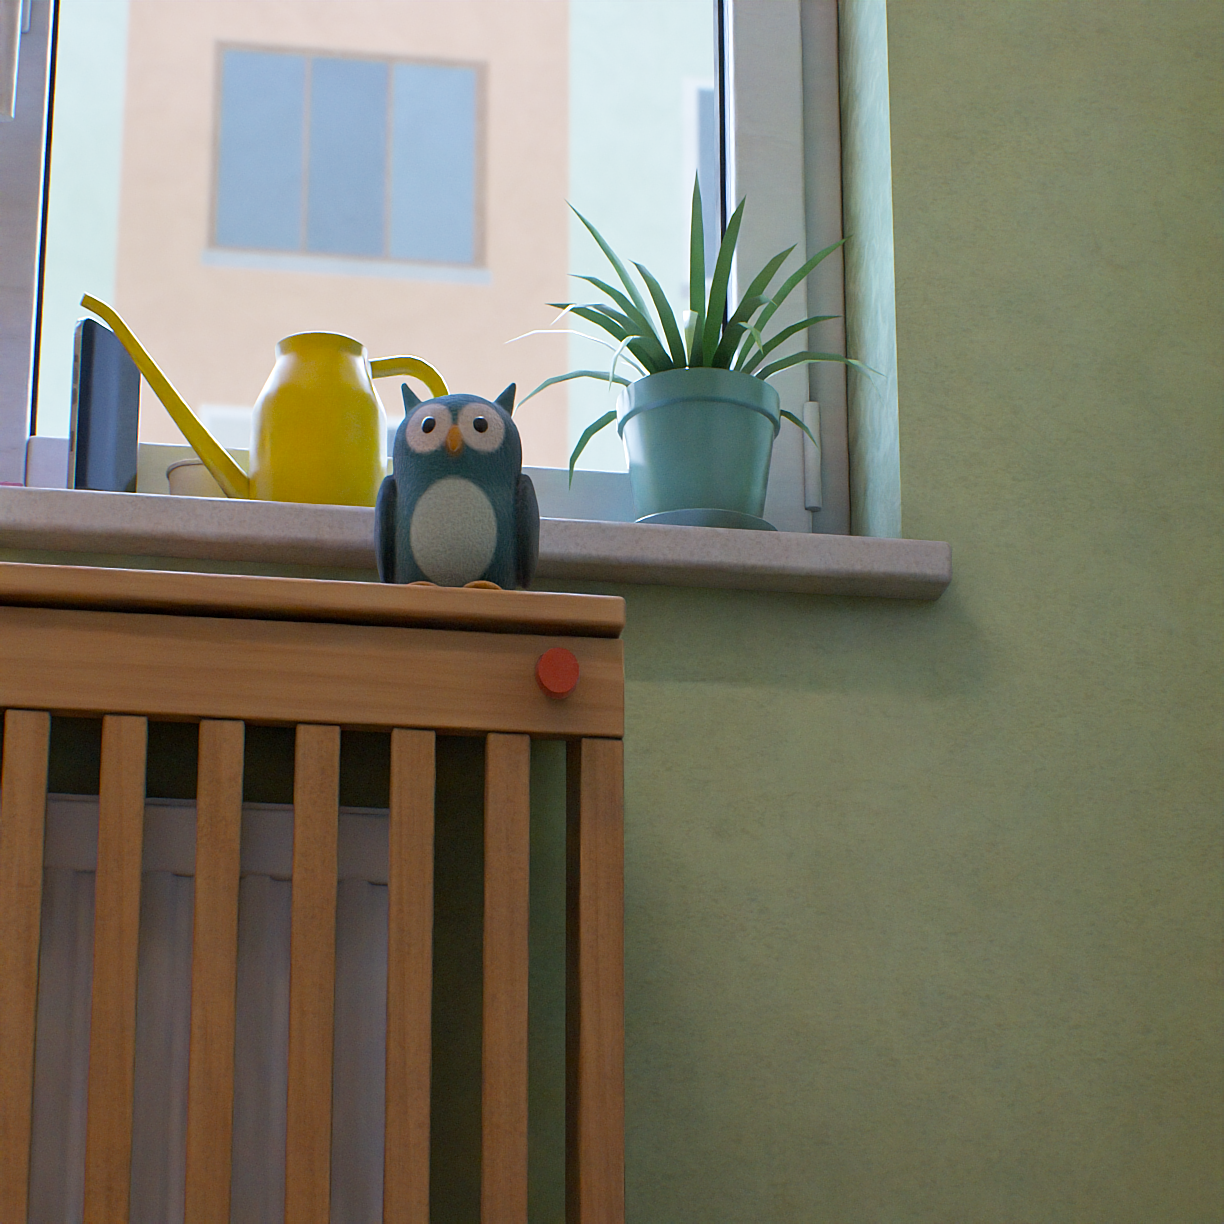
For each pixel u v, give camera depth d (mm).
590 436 2472
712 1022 2247
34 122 2494
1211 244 2490
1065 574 2390
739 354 2429
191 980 2005
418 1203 1988
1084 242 2471
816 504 2511
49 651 2042
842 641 2344
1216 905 2338
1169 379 2451
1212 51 2539
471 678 2087
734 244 2355
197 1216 1962
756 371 2543
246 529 2246
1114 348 2450
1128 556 2403
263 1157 2034
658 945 2256
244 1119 2037
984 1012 2284
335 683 2070
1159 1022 2305
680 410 2368
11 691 2031
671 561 2296
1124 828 2342
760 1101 2237
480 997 2223
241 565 2279
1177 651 2389
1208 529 2421
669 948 2257
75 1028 2039
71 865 2063
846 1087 2251
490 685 2088
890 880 2299
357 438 2315
